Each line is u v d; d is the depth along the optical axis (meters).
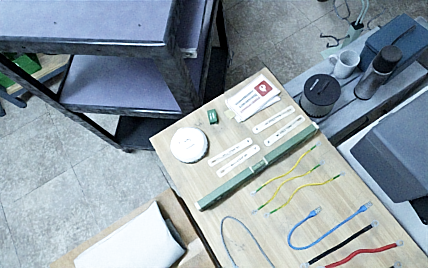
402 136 0.679
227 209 0.779
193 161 0.819
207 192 0.800
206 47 1.102
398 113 0.700
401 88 1.159
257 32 1.935
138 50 0.679
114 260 1.079
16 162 1.758
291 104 0.871
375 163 0.763
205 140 0.826
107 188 1.645
